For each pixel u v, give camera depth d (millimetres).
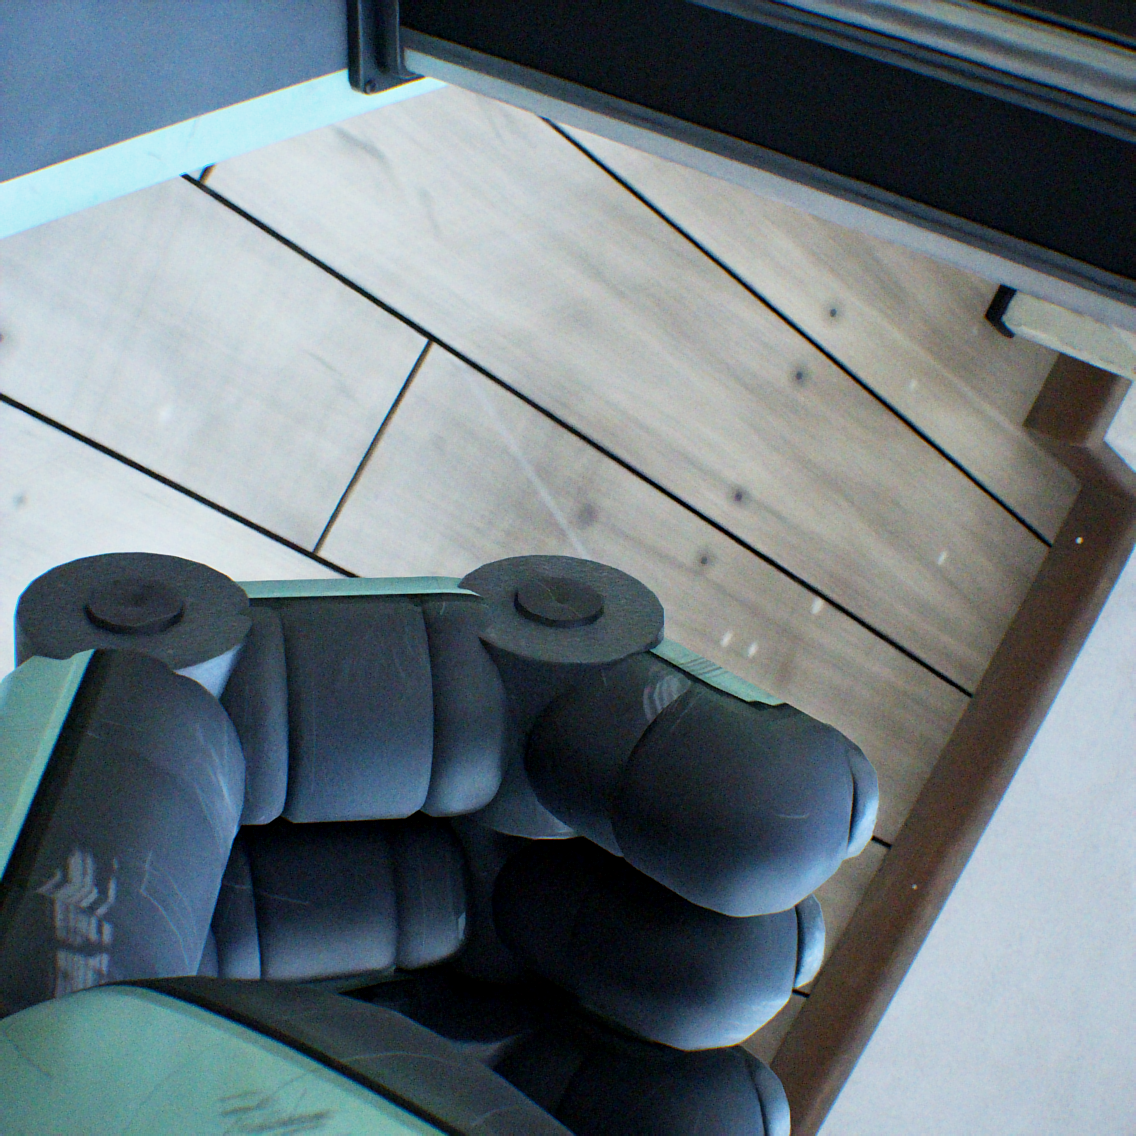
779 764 151
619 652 159
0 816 135
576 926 167
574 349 1505
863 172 783
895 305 1743
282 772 156
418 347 1406
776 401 1680
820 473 1753
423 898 170
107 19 837
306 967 171
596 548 1596
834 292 1682
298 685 155
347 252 1335
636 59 835
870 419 1774
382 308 1377
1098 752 1990
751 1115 171
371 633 157
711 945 162
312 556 1411
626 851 156
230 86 889
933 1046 1984
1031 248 745
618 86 846
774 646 1793
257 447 1343
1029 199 740
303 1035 110
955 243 768
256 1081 106
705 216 1549
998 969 1976
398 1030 113
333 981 182
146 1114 105
